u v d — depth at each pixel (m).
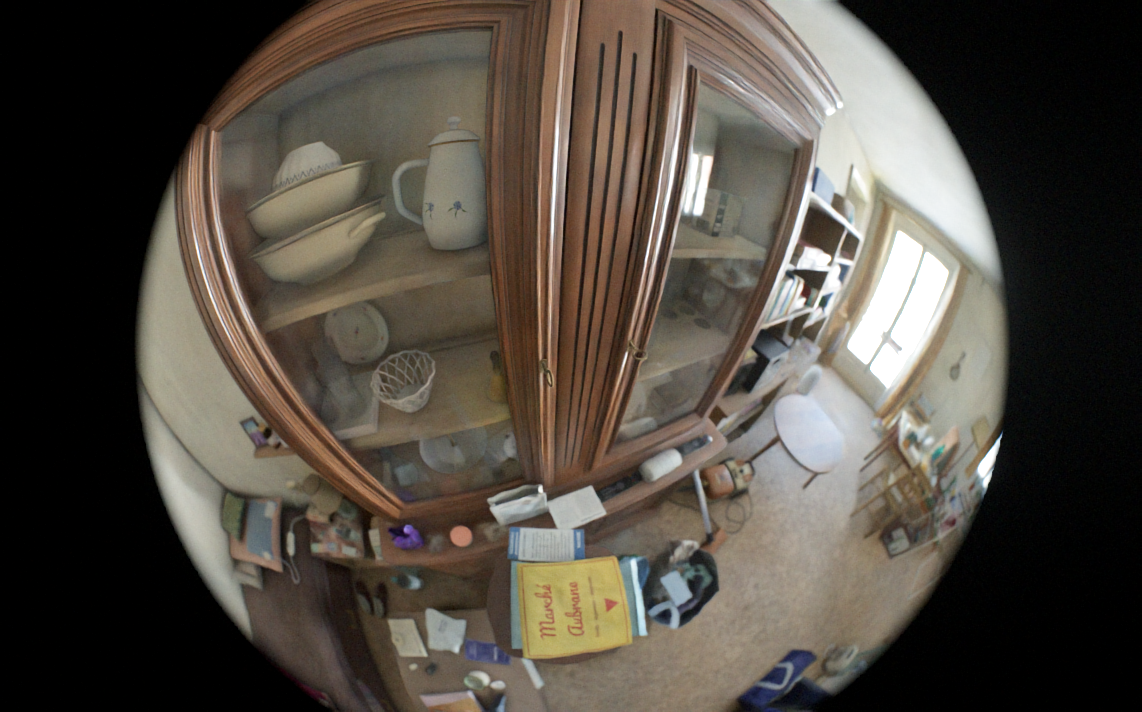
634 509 1.165
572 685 0.593
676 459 0.850
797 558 1.059
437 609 0.889
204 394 0.288
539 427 0.515
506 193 0.251
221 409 0.372
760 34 0.124
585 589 0.470
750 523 1.380
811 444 1.406
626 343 0.455
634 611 0.448
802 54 0.123
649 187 0.295
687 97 0.228
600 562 0.541
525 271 0.309
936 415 0.967
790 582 0.925
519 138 0.212
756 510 1.453
